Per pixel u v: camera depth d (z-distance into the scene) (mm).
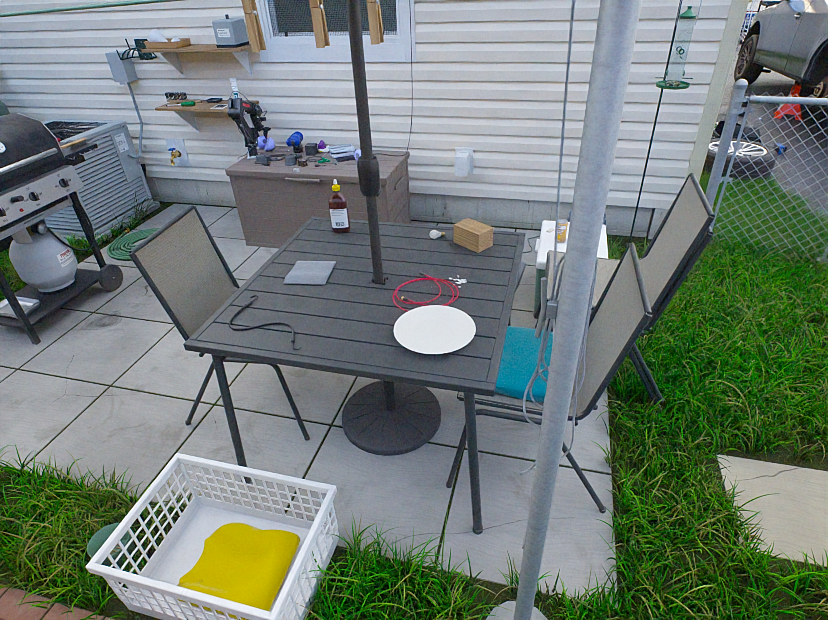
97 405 2479
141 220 4252
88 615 1667
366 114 1580
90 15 3799
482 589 1692
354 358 1563
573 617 1541
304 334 1682
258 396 2486
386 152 3648
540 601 1653
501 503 1951
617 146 3375
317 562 1673
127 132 4111
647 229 3660
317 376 2589
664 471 2043
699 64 3016
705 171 4419
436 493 2000
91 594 1674
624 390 2341
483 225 2099
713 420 2199
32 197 2687
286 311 1790
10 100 4404
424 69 3414
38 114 4411
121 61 3822
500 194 3762
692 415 2186
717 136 4877
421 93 3504
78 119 4178
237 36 3438
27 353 2841
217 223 4176
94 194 3883
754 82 7597
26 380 2652
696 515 1831
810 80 5508
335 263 2045
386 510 1947
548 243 2849
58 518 1918
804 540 1780
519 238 2169
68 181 2885
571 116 3343
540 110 3371
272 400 2460
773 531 1813
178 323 2072
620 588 1676
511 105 3404
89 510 1916
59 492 2008
